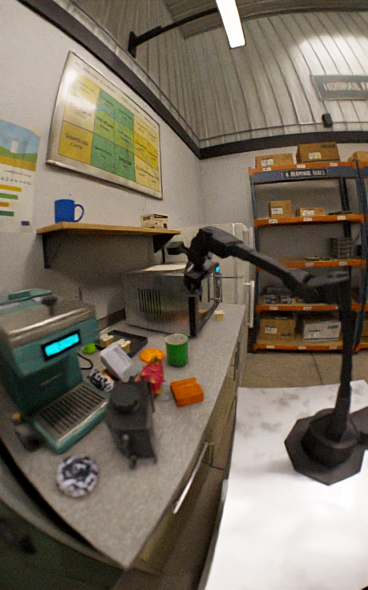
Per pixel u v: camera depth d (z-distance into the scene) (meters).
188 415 0.355
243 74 2.100
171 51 1.827
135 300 0.881
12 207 0.509
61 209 0.580
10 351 0.210
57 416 0.287
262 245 2.256
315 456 0.202
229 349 0.648
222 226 1.233
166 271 0.890
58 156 0.657
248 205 2.303
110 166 0.950
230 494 0.185
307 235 1.992
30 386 0.296
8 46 0.334
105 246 0.937
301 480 0.172
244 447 0.299
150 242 1.329
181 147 1.939
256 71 2.006
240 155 2.292
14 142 0.484
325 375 1.228
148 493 0.163
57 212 0.579
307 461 0.207
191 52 2.416
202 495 0.495
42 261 0.620
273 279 2.212
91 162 0.827
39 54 0.464
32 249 0.584
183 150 1.990
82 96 0.723
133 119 1.126
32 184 0.574
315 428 0.244
